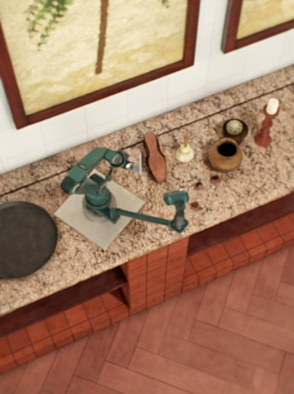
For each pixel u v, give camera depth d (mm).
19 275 2646
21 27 2200
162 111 3036
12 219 2771
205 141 2965
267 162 2908
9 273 2650
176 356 3399
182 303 3540
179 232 2364
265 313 3510
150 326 3478
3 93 2464
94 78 2586
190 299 3551
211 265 3518
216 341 3436
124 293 3419
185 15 2511
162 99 2954
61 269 2662
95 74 2569
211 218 2773
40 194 2835
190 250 3197
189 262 3528
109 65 2560
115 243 2718
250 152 2935
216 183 2857
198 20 2541
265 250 3569
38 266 2664
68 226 2758
